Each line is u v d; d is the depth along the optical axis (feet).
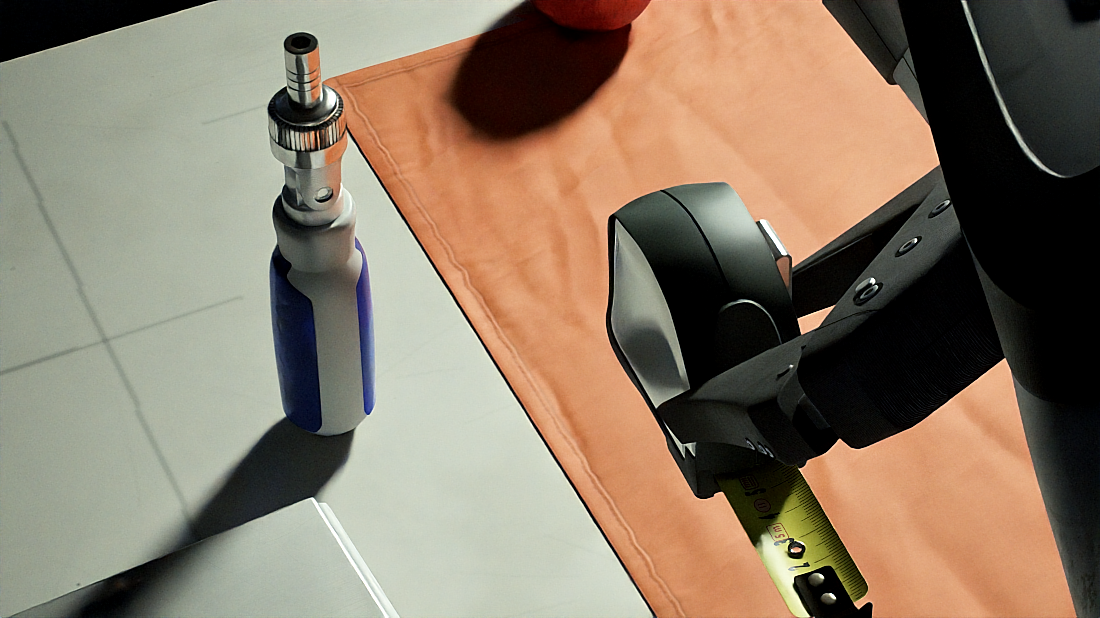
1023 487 3.498
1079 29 1.331
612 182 3.887
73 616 3.201
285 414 3.584
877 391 2.269
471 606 3.368
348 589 3.230
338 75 4.047
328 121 3.184
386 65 4.057
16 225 3.826
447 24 4.128
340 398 3.477
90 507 3.474
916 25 1.512
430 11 4.148
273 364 3.645
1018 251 1.224
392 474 3.514
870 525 3.453
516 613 3.360
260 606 3.212
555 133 3.957
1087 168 1.231
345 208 3.310
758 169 3.906
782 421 2.326
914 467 3.520
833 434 2.344
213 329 3.689
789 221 3.831
